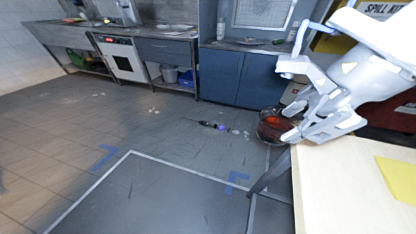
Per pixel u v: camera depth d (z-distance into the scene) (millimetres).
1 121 1562
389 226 249
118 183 1064
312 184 304
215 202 979
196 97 1914
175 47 1462
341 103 164
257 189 821
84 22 2095
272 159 1263
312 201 277
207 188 1051
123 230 848
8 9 1817
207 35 1462
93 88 2191
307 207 269
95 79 2439
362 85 147
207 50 1371
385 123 1490
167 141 1396
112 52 1781
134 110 1777
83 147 1315
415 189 294
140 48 1610
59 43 1976
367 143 400
